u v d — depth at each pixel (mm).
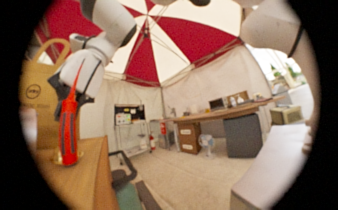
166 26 1299
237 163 508
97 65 132
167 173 664
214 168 580
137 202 77
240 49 1108
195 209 214
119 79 1831
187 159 905
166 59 2014
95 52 127
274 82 4921
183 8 865
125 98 1757
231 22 846
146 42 1594
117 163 853
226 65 1345
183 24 1207
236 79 1193
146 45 1647
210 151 935
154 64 2221
